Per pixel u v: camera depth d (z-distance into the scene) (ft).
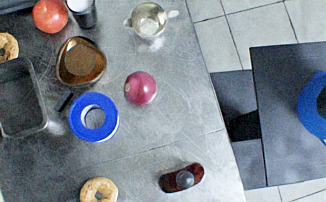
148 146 3.203
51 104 3.220
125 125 3.218
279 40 6.340
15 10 3.241
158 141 3.211
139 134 3.213
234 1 6.395
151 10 3.246
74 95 3.235
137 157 3.190
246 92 6.176
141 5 3.141
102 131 2.947
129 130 3.214
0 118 3.184
